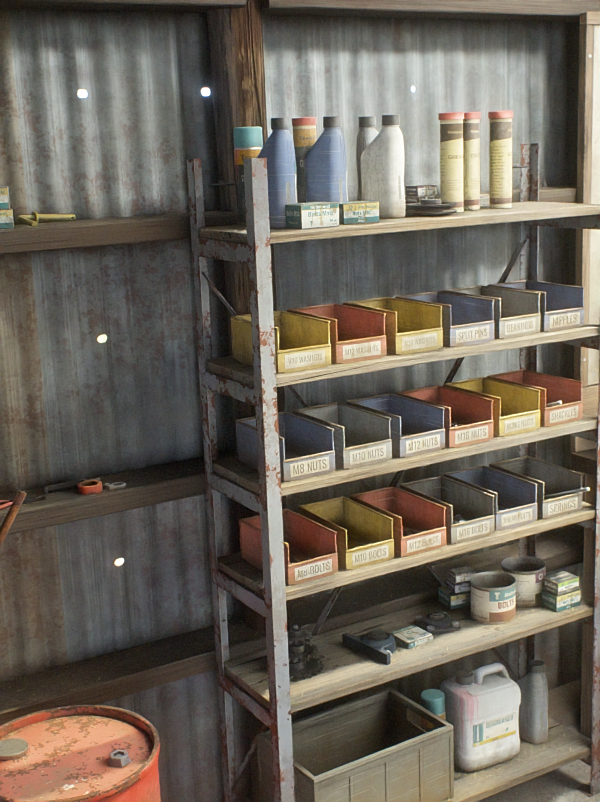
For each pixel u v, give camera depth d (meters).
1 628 2.668
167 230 2.548
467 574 3.065
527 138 3.236
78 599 2.768
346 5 2.682
